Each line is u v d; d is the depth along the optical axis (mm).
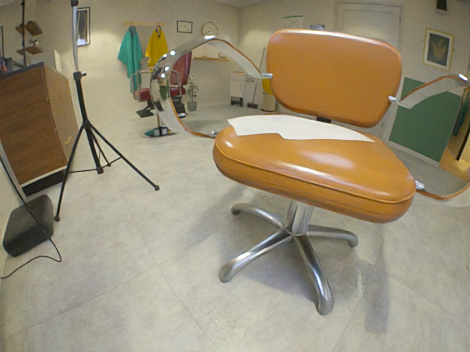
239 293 508
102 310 385
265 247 561
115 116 2418
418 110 1571
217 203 893
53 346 222
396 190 242
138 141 1669
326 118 614
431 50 1101
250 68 554
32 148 718
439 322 292
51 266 451
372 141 413
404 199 236
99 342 298
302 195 304
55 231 603
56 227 625
